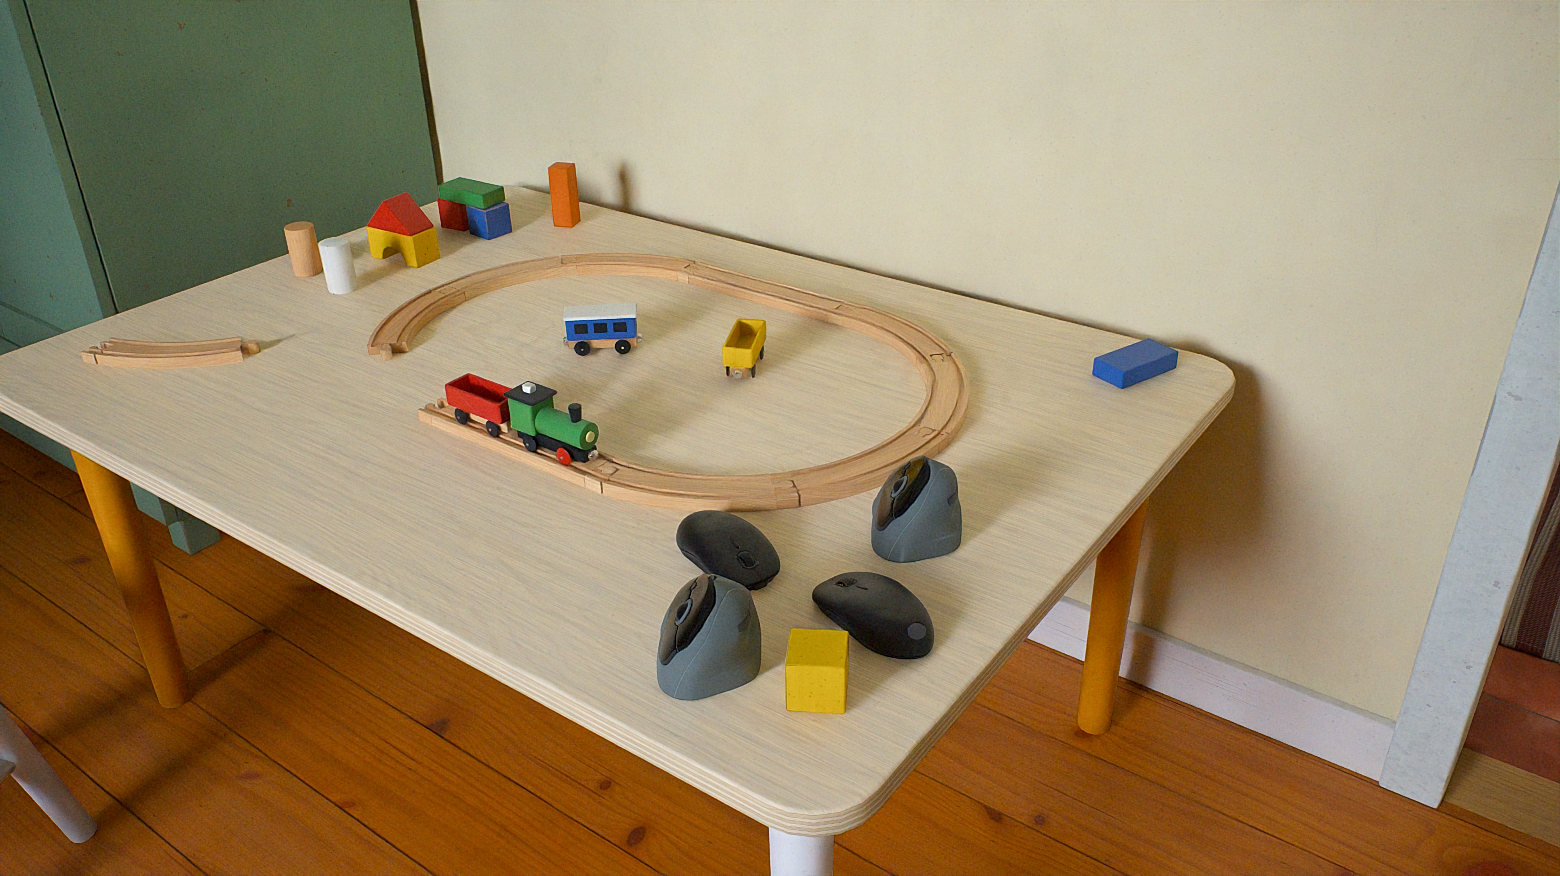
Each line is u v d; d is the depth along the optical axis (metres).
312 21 1.727
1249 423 1.327
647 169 1.711
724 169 1.627
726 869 1.300
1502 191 1.095
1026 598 0.935
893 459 1.093
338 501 1.071
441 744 1.468
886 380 1.252
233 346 1.320
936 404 1.180
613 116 1.709
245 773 1.432
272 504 1.068
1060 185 1.348
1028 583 0.952
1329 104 1.152
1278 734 1.444
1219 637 1.457
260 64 1.685
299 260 1.505
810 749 0.801
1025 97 1.331
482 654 0.893
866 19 1.410
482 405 1.132
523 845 1.332
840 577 0.942
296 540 1.020
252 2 1.651
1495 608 1.225
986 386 1.236
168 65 1.586
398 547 1.009
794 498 1.044
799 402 1.214
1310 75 1.152
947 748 1.448
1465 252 1.133
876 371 1.269
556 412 1.096
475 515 1.048
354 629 1.660
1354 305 1.211
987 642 0.891
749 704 0.839
